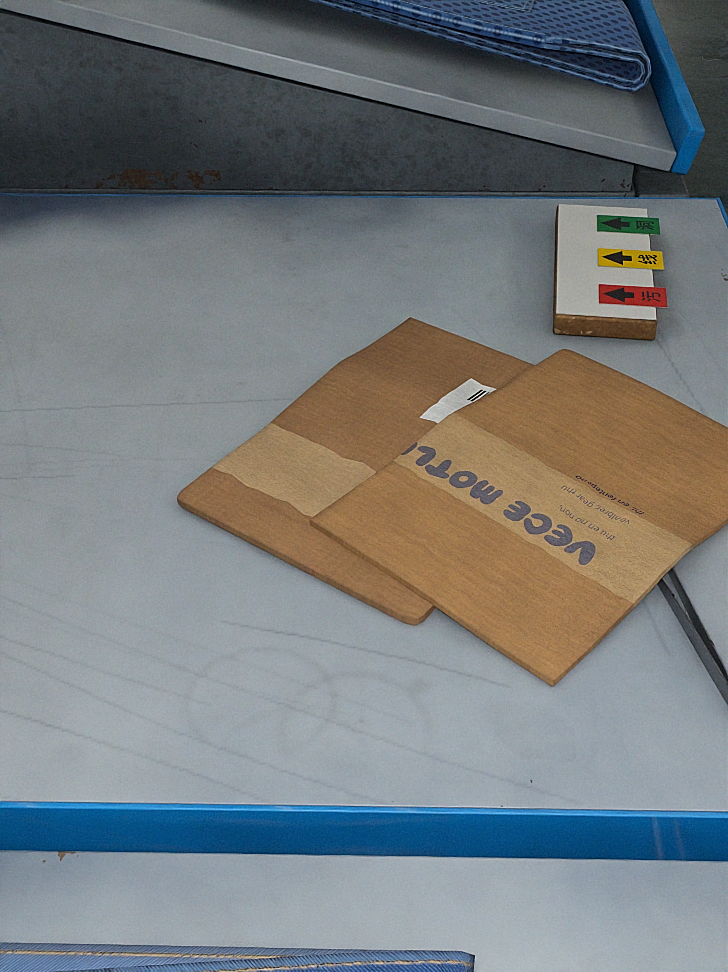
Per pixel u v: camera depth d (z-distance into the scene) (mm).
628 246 835
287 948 477
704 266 844
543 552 626
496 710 561
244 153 994
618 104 1029
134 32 932
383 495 656
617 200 914
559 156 991
